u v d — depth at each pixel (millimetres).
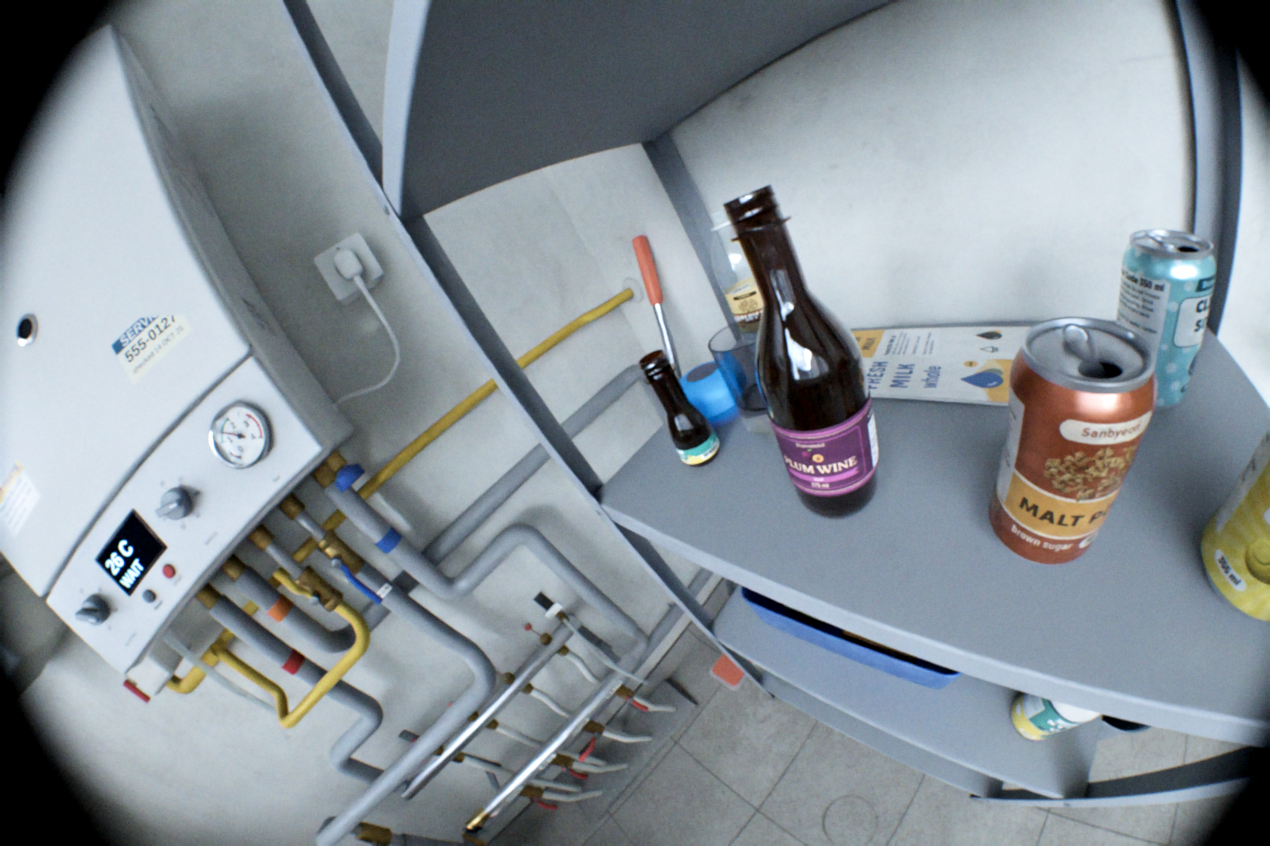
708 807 588
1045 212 188
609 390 707
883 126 246
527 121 202
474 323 300
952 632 126
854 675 387
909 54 179
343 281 384
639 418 816
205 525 182
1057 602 100
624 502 360
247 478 215
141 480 134
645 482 371
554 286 651
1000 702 246
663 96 266
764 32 186
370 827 333
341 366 424
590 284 702
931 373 274
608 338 744
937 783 405
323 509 414
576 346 696
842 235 362
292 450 246
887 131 247
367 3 282
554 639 613
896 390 282
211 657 231
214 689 246
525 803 646
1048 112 131
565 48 135
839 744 593
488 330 310
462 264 531
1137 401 57
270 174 291
